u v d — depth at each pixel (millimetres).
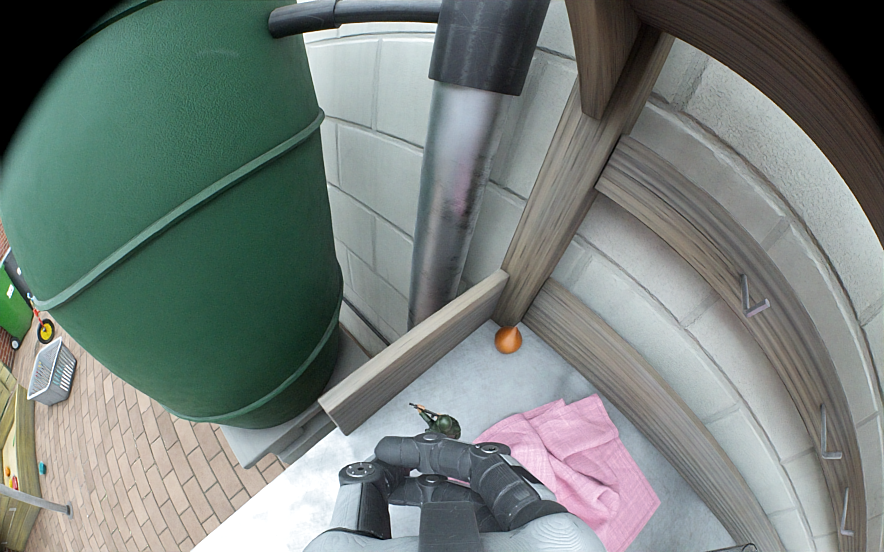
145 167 100
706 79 86
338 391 222
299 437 881
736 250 133
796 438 171
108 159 63
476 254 457
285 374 466
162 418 909
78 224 68
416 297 445
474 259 468
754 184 119
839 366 98
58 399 592
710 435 262
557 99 206
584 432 309
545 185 221
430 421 255
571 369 382
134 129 68
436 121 212
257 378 405
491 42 126
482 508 141
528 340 393
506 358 372
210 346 285
